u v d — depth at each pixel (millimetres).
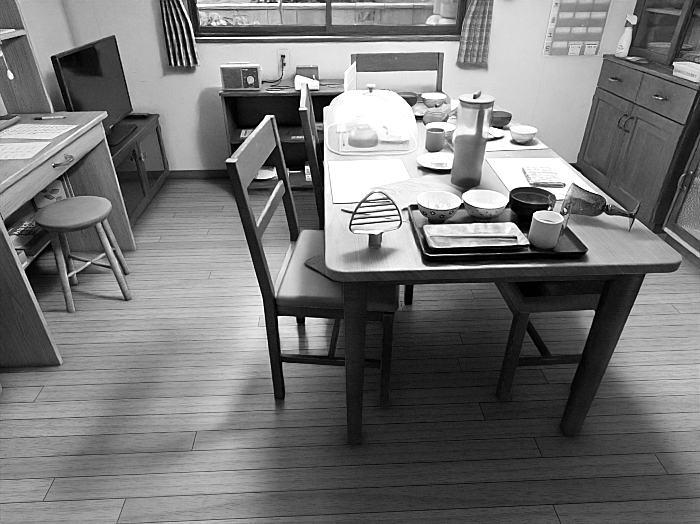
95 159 2278
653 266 1114
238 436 1547
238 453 1494
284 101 3128
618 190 2913
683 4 2711
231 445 1519
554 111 3268
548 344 1918
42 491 1387
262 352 1881
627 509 1339
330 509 1340
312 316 1507
